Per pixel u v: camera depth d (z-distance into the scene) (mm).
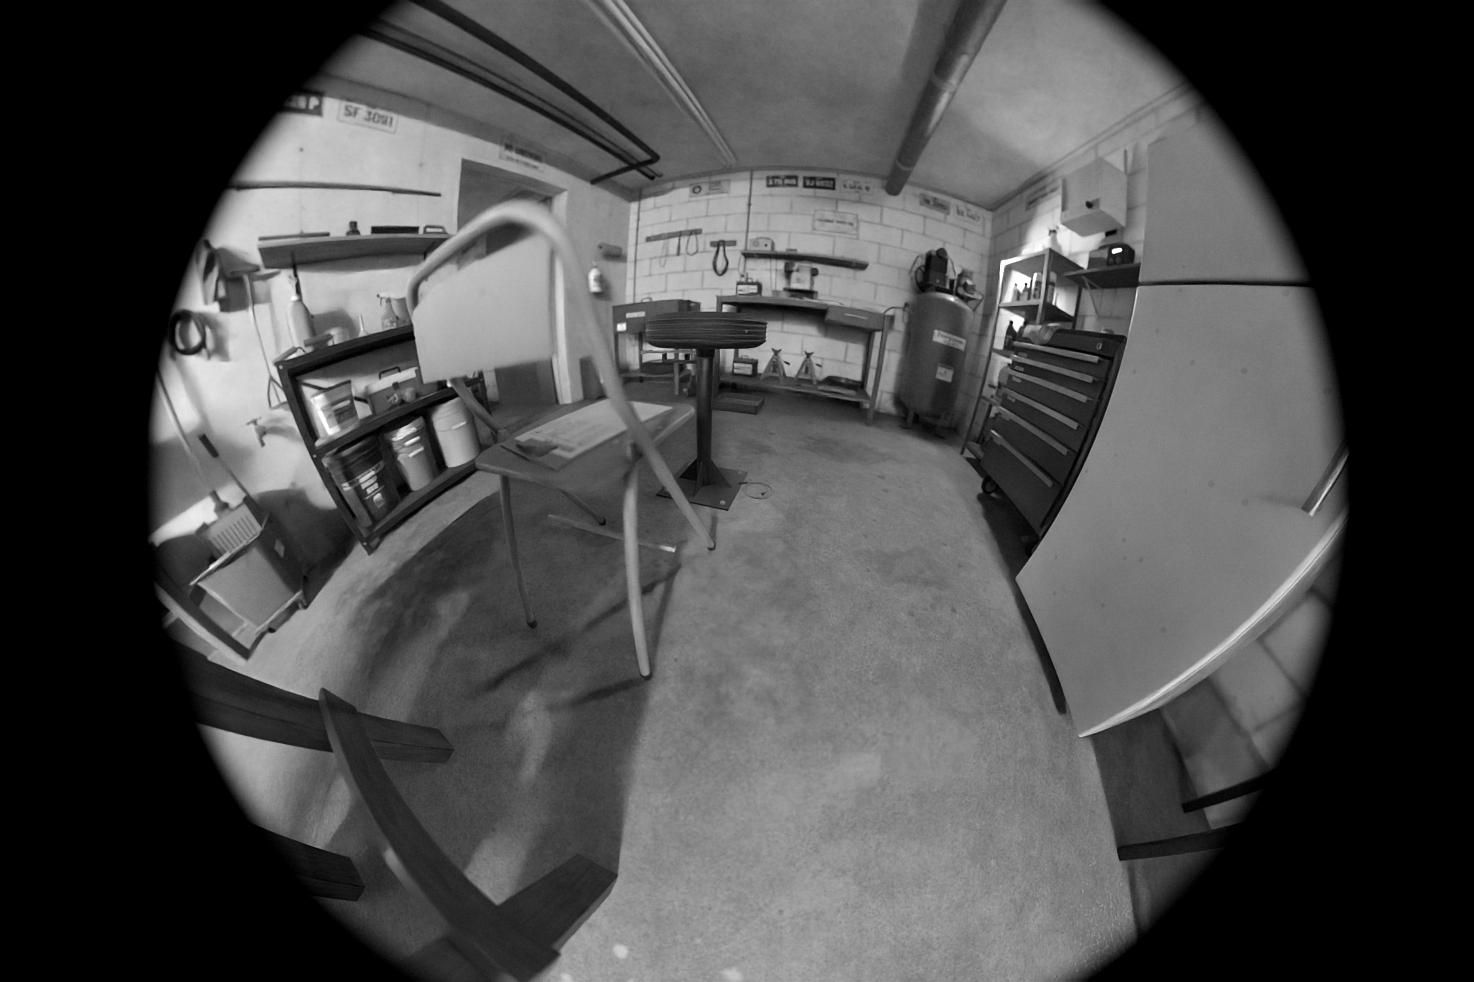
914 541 952
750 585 771
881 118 663
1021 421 881
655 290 2427
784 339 2445
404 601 442
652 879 150
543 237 141
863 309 1642
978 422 1944
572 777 281
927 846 173
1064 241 599
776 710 470
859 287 2013
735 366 2345
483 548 731
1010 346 1200
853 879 151
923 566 840
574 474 347
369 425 478
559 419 528
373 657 256
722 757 376
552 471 350
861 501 1168
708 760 368
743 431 1755
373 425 496
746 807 289
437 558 630
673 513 1024
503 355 196
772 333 2442
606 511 999
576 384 2253
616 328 2228
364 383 518
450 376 208
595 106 518
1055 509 672
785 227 1863
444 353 193
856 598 737
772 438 1687
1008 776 234
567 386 2175
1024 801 170
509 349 194
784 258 2018
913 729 398
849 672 544
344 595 320
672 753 371
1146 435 232
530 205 116
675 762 356
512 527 487
